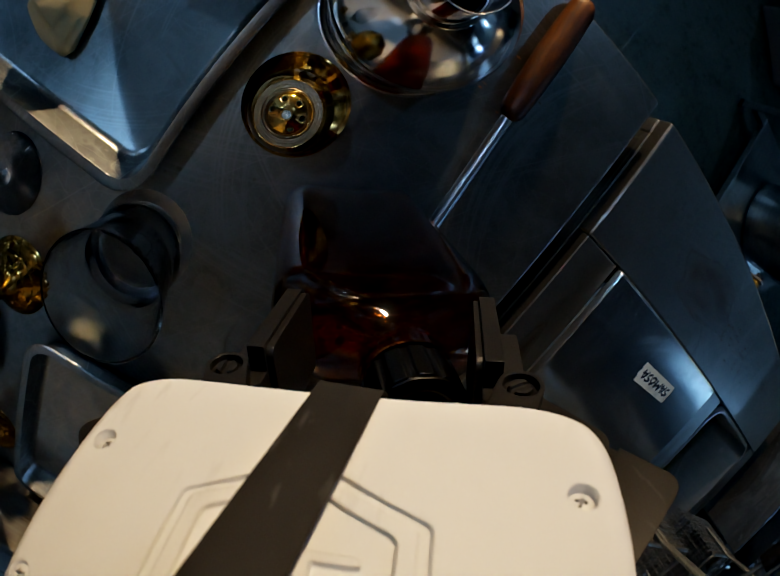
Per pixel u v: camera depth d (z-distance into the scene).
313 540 0.055
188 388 0.084
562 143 0.329
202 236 0.312
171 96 0.263
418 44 0.212
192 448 0.068
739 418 0.592
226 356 0.121
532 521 0.056
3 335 0.305
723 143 1.313
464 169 0.315
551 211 0.354
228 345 0.354
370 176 0.317
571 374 0.423
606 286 0.391
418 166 0.320
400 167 0.318
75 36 0.209
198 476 0.063
